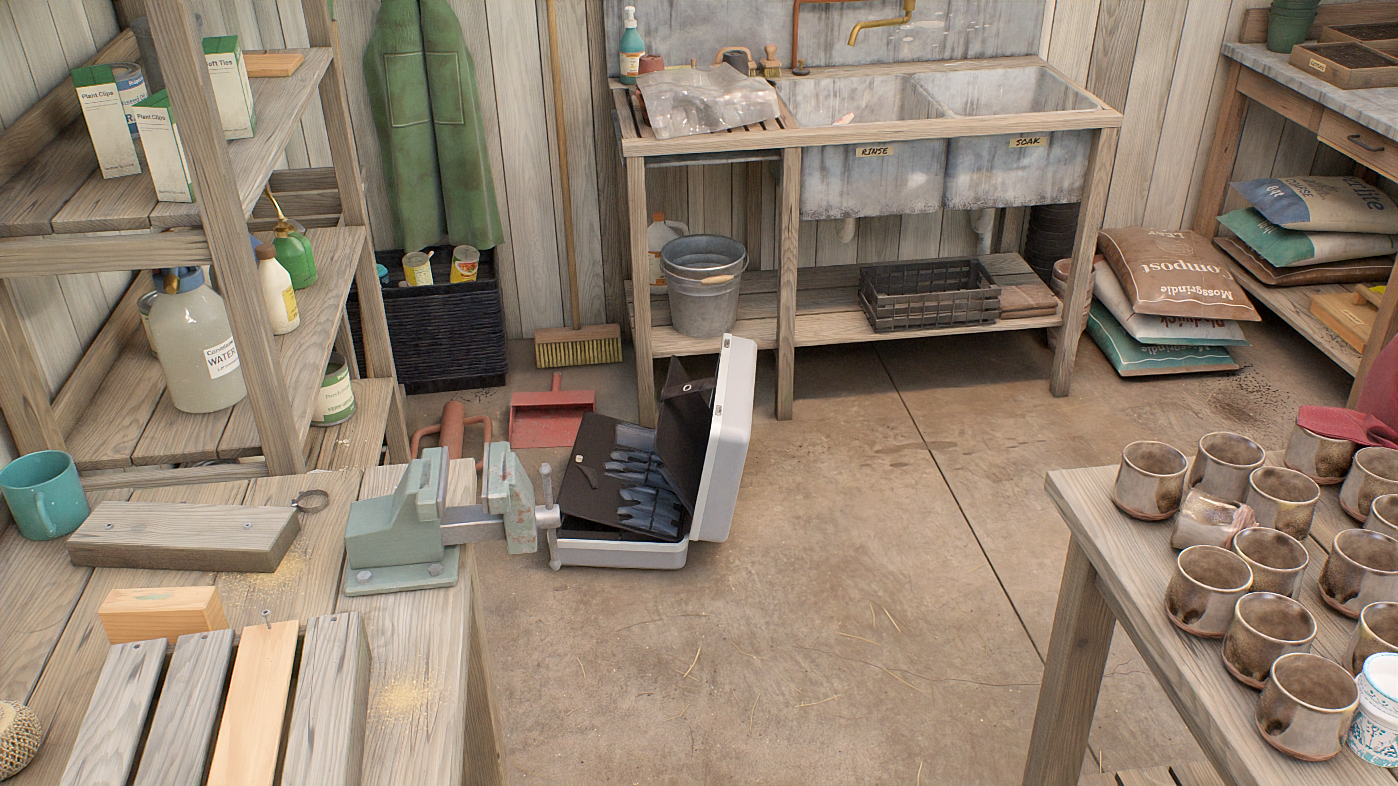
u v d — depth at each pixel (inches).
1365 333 125.42
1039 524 112.95
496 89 129.94
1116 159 145.07
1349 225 134.56
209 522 56.83
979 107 132.26
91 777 41.94
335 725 43.82
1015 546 110.11
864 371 138.70
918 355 141.94
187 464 86.32
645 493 109.98
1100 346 141.48
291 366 73.72
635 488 109.85
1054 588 104.92
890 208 119.76
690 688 94.97
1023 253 150.37
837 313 131.06
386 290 127.30
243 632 48.26
